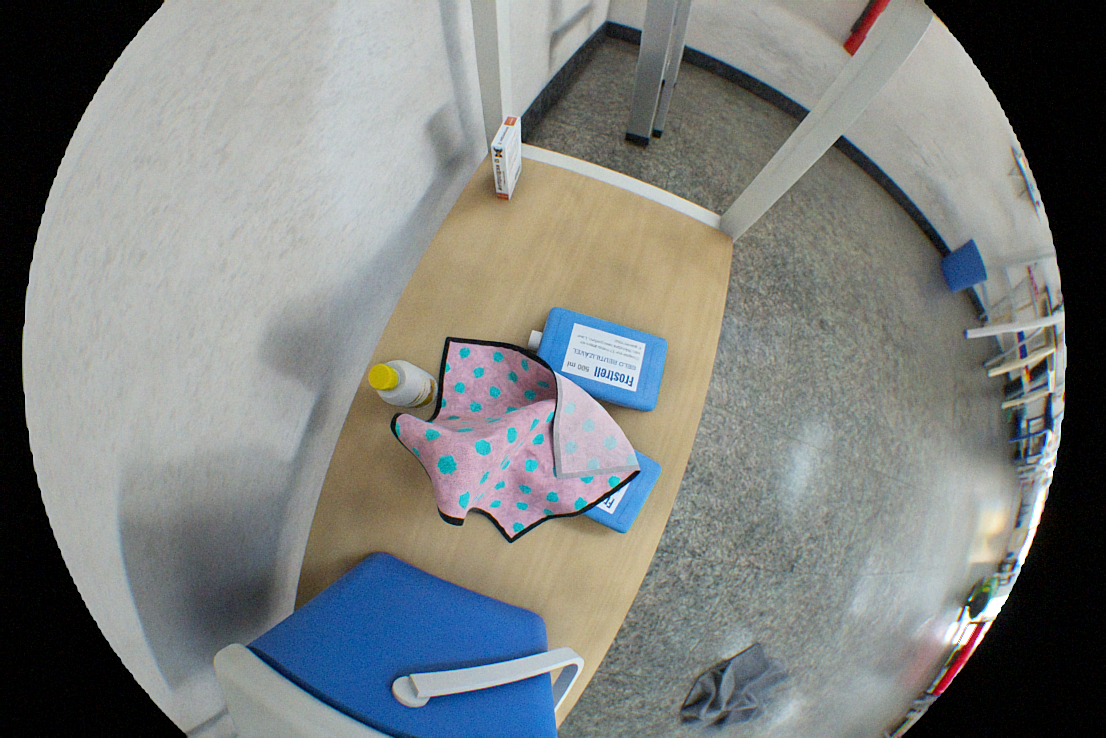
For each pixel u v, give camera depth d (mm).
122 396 96
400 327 390
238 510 245
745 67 793
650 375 358
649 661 465
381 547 328
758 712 382
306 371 334
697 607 497
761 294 655
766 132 817
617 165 712
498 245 422
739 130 799
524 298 406
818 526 538
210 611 169
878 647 414
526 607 322
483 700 152
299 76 152
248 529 263
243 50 87
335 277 332
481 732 118
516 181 447
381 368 263
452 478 219
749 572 515
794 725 357
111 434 83
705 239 444
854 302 679
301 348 314
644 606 497
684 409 385
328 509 333
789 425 589
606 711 428
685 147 749
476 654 208
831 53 507
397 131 314
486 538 340
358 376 461
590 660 305
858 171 852
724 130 789
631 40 885
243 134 138
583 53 786
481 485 252
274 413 293
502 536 342
